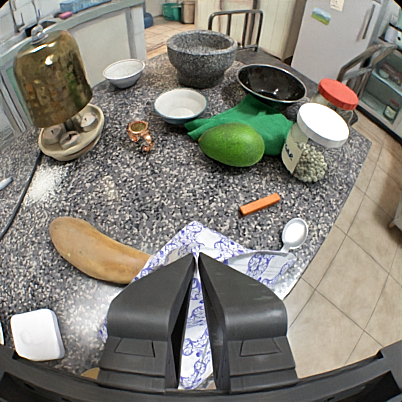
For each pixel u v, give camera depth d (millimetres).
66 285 284
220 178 382
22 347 215
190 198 361
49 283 282
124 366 55
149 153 404
